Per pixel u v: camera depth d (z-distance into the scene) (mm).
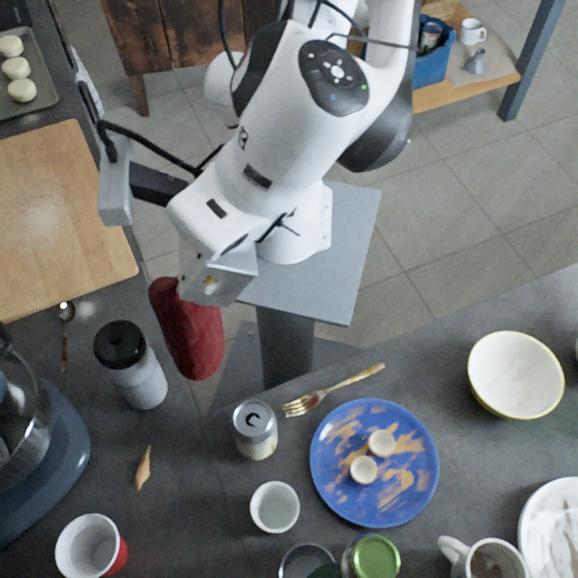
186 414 932
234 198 506
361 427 913
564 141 2553
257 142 464
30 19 1491
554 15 2173
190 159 2479
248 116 471
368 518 832
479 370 955
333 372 972
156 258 2199
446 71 2415
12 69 1346
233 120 858
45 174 1186
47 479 840
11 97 1323
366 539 731
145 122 2600
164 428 919
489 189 2398
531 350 945
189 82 2751
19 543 827
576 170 2460
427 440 892
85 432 887
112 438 910
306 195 984
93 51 2872
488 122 2615
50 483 838
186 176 2426
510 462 893
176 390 954
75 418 895
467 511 854
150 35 2269
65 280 1047
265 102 451
